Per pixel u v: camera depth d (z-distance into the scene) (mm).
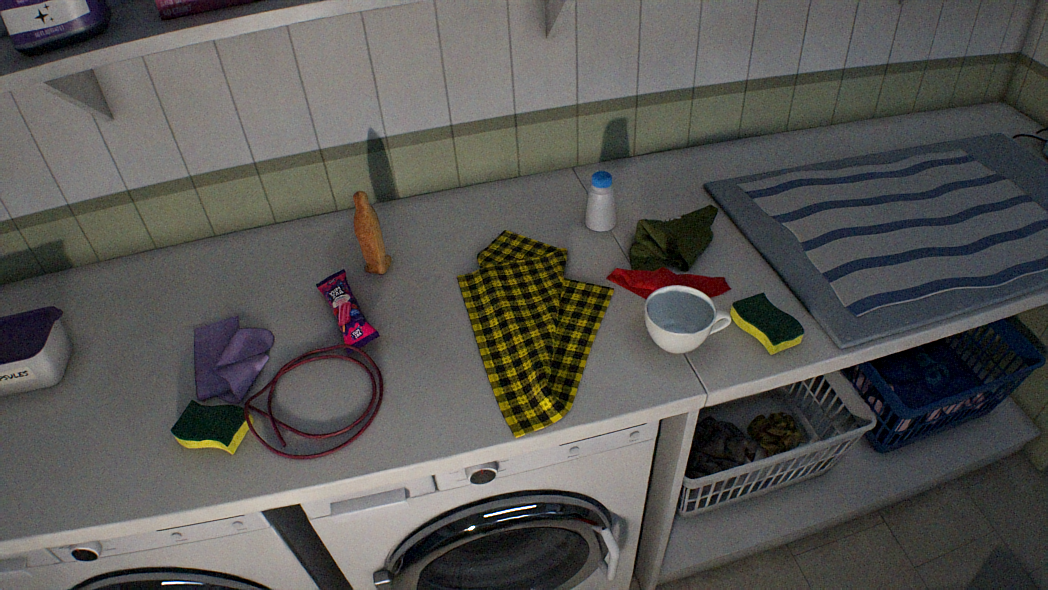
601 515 1156
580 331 1025
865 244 1130
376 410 924
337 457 871
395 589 1127
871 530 1622
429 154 1312
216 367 999
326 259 1215
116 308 1144
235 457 877
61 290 1199
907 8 1341
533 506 1066
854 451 1686
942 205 1210
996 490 1658
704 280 1091
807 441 1719
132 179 1176
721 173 1360
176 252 1269
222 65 1088
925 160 1342
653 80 1323
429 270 1169
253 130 1182
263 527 968
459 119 1277
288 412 936
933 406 1469
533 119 1318
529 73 1249
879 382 1567
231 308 1123
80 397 975
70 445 899
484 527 1043
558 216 1273
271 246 1260
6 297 1195
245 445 892
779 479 1640
